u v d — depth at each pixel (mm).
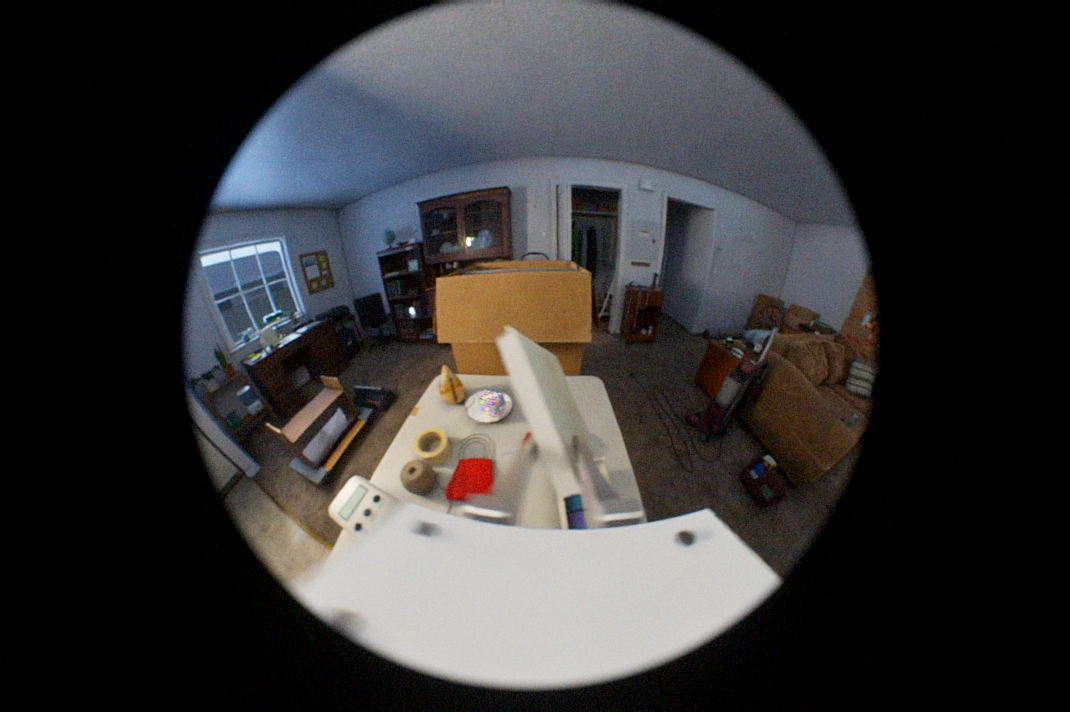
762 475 675
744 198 1631
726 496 701
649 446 1182
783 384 710
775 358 827
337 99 388
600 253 2998
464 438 555
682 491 831
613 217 2682
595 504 62
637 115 873
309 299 1866
